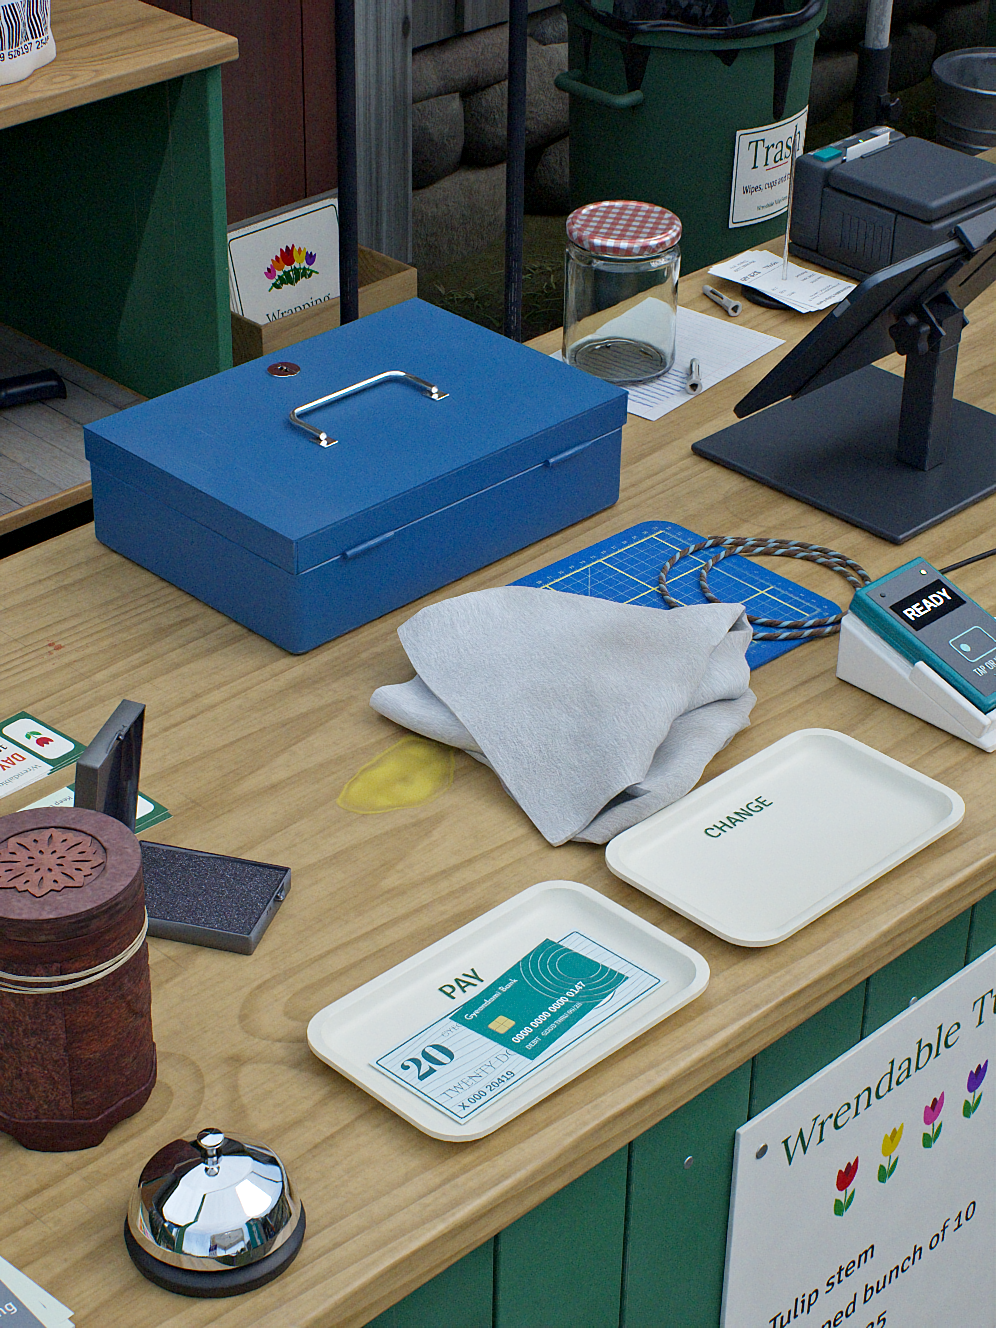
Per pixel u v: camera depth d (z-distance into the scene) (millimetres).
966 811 1558
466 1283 1336
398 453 1739
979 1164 1715
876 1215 1635
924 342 1831
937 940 1559
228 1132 1260
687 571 1782
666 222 1994
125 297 3205
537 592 1679
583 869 1505
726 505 1868
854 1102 1554
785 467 1898
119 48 2885
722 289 2178
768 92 3855
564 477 1807
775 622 1720
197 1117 1326
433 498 1719
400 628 1657
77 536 1818
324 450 1741
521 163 3698
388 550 1707
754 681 1675
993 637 1646
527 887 1490
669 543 1814
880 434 1944
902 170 2166
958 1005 1602
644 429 1965
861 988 1514
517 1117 1329
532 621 1648
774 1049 1469
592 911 1459
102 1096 1295
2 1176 1289
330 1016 1372
